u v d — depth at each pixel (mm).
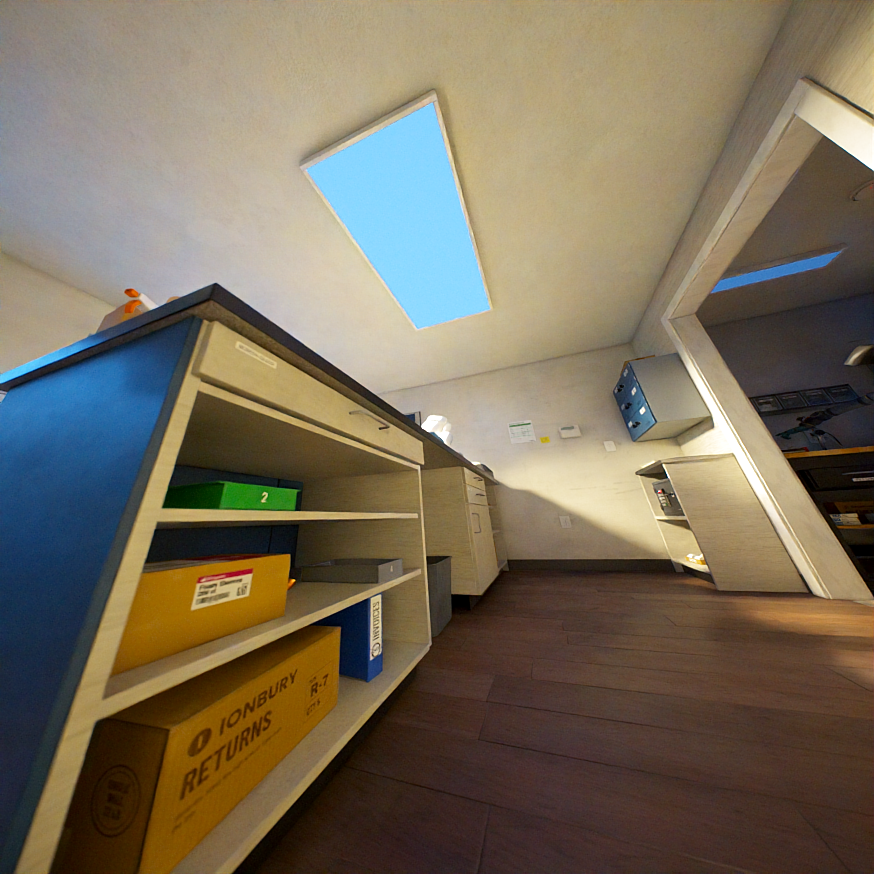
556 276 1892
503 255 1723
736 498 1576
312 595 602
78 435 379
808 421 1713
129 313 638
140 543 289
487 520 1862
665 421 1833
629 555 2086
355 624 675
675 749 506
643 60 1003
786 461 1480
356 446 687
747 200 1217
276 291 1907
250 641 377
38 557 305
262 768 390
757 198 1211
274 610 459
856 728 534
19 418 477
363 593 608
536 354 2790
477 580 1356
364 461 844
